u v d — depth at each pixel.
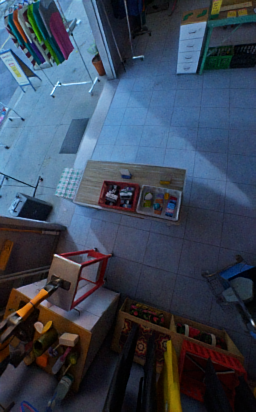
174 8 3.053
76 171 1.712
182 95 2.271
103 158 2.324
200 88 2.219
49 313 1.024
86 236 2.039
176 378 0.699
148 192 1.371
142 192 1.345
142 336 1.201
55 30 1.948
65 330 0.961
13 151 3.061
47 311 1.033
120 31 2.649
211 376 0.737
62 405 0.756
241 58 2.009
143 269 1.729
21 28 1.958
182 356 1.038
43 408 0.720
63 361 0.881
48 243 1.960
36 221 1.700
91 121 2.634
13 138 3.206
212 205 1.715
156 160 2.071
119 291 1.728
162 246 1.745
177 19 2.899
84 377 0.949
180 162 1.969
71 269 1.081
